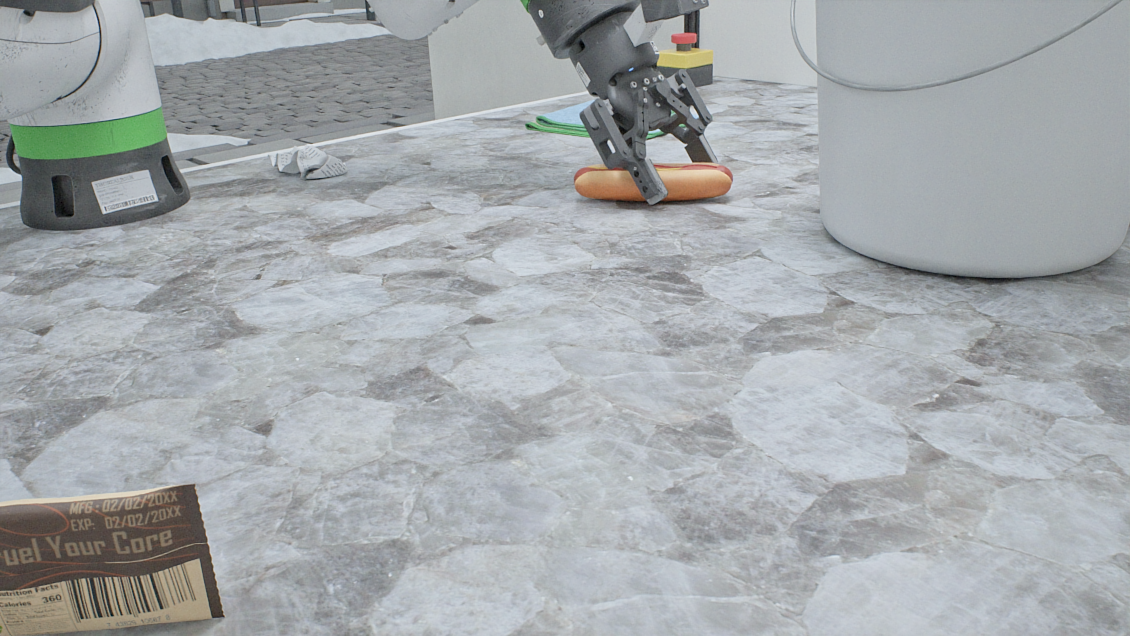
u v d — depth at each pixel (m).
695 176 0.850
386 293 0.677
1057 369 0.524
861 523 0.399
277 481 0.447
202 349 0.596
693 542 0.391
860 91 0.650
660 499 0.421
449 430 0.487
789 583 0.364
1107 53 0.574
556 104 1.376
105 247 0.807
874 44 0.626
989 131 0.602
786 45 1.450
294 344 0.598
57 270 0.754
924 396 0.501
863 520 0.400
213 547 0.400
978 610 0.346
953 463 0.439
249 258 0.763
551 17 0.837
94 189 0.856
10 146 0.916
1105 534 0.385
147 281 0.721
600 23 0.838
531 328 0.607
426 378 0.545
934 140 0.620
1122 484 0.418
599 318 0.618
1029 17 0.565
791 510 0.409
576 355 0.566
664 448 0.462
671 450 0.460
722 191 0.855
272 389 0.539
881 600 0.353
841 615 0.346
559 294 0.662
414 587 0.371
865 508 0.409
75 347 0.607
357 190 0.954
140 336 0.620
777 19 1.448
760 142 1.089
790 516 0.405
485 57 3.423
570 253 0.744
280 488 0.441
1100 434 0.458
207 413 0.515
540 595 0.363
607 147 0.837
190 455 0.473
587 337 0.590
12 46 0.654
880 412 0.487
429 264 0.732
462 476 0.445
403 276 0.709
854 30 0.639
